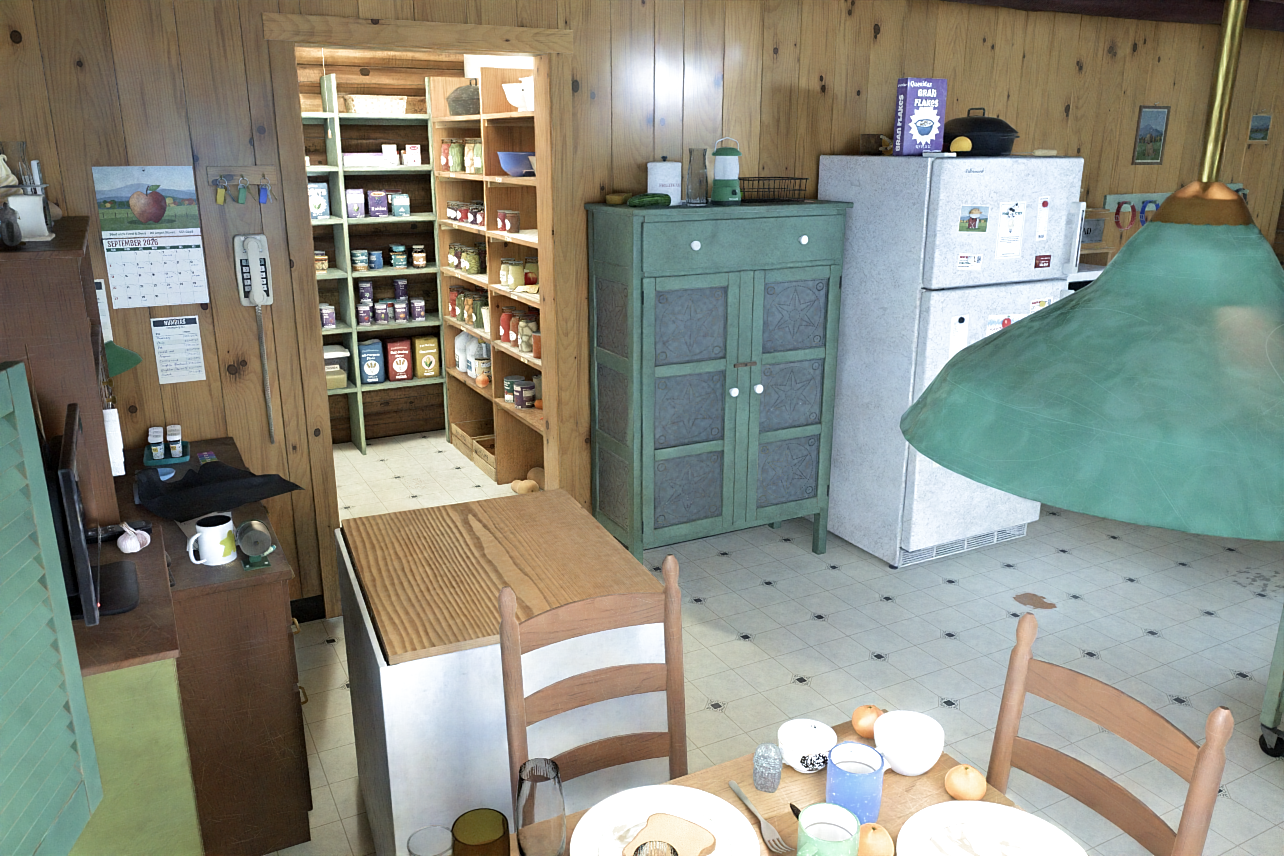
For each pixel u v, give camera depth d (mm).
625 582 2173
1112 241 5227
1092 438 567
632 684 1814
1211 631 3596
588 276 3841
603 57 3643
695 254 3560
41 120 2885
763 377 3860
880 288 3916
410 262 5618
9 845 981
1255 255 609
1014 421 605
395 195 5357
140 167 3030
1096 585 3968
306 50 5205
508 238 4479
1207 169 630
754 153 4053
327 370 5400
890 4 4181
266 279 3249
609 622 1778
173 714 1625
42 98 2873
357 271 5355
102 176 2989
